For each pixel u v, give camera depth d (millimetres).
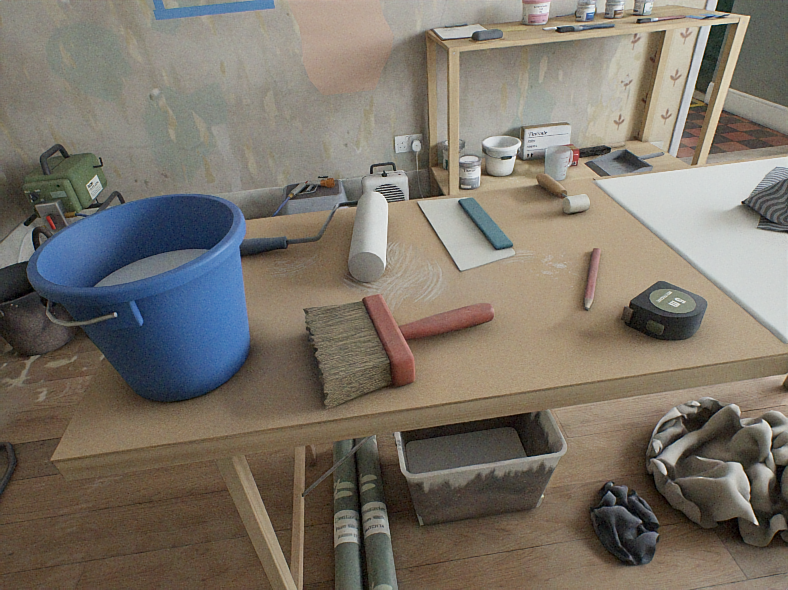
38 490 1396
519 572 1121
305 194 2395
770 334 629
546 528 1199
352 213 1004
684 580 1082
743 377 618
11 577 1199
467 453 1329
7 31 2107
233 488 659
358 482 1340
